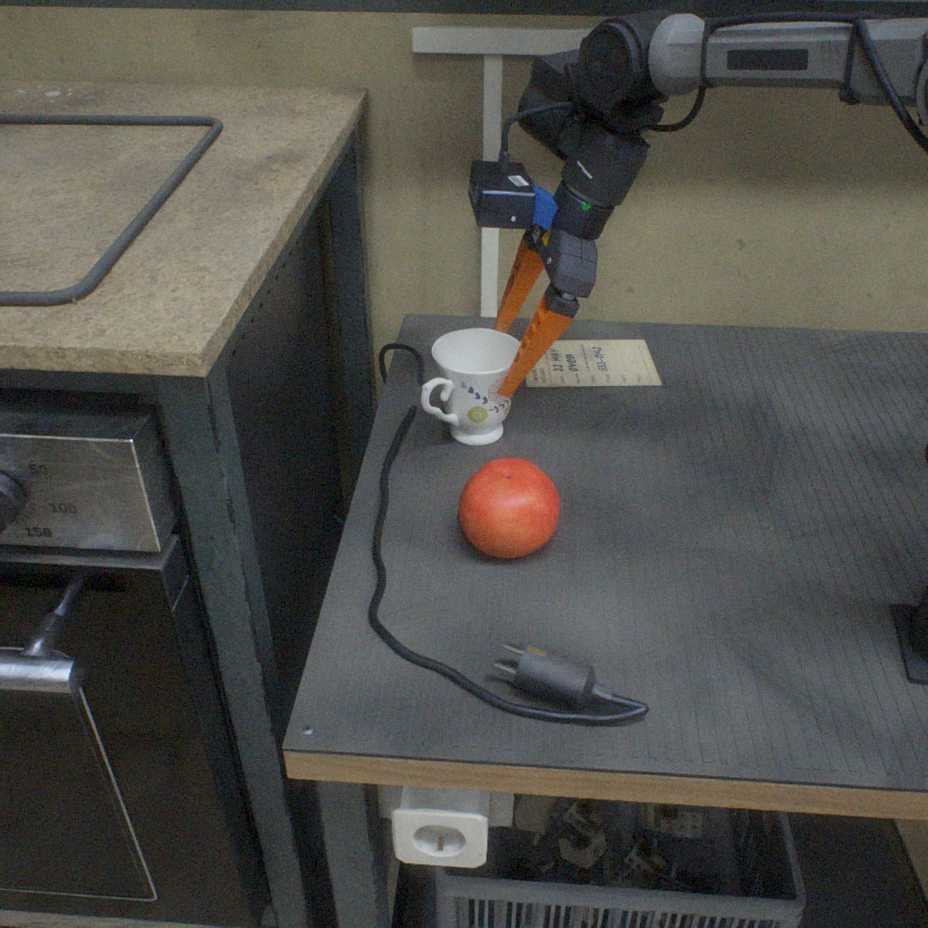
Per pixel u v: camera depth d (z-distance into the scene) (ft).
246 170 2.538
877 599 2.432
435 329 3.664
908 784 1.977
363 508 2.741
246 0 3.164
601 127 2.436
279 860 2.868
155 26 3.235
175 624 2.071
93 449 1.815
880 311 3.658
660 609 2.402
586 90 2.358
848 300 3.641
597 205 2.550
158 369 1.741
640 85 2.269
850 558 2.565
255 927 2.867
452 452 2.976
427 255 3.663
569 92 2.456
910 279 3.572
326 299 3.810
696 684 2.197
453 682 2.202
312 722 2.106
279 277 2.996
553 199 2.597
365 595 2.439
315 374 3.578
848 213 3.439
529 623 2.358
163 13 3.208
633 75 2.228
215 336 1.783
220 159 2.614
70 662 1.923
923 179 3.346
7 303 1.848
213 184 2.445
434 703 2.151
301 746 2.053
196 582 2.195
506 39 3.121
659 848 4.118
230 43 3.250
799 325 3.720
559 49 3.127
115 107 3.049
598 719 2.074
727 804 2.050
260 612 2.310
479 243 3.617
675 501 2.768
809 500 2.774
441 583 2.477
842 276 3.585
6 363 1.759
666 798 2.053
